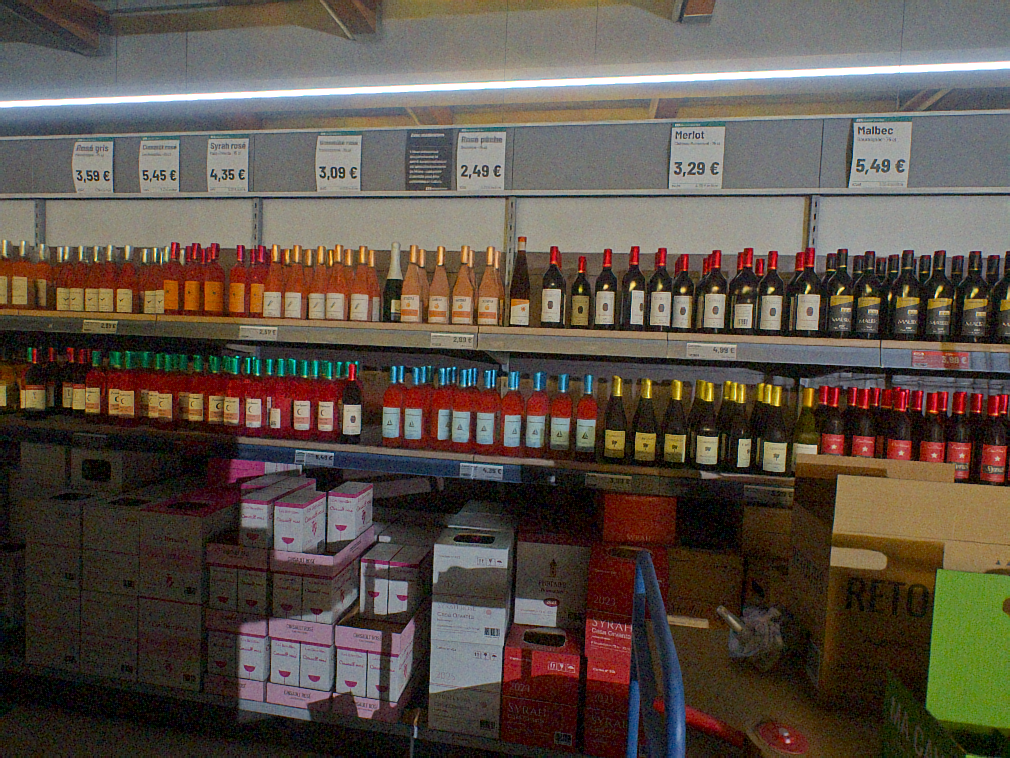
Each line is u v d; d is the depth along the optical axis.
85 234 2.868
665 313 1.848
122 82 4.139
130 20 4.106
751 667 1.110
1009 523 0.924
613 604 1.699
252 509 1.913
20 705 2.107
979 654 0.750
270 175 2.620
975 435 1.750
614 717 1.719
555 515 2.108
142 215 2.807
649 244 2.393
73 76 4.208
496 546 1.777
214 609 1.946
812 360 1.705
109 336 2.865
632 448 1.931
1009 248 2.164
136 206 2.811
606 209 2.418
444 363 2.567
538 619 1.900
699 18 3.384
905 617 0.958
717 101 5.154
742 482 1.772
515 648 1.763
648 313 1.880
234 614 1.933
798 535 1.127
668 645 0.816
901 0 3.246
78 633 2.044
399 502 2.632
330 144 2.541
